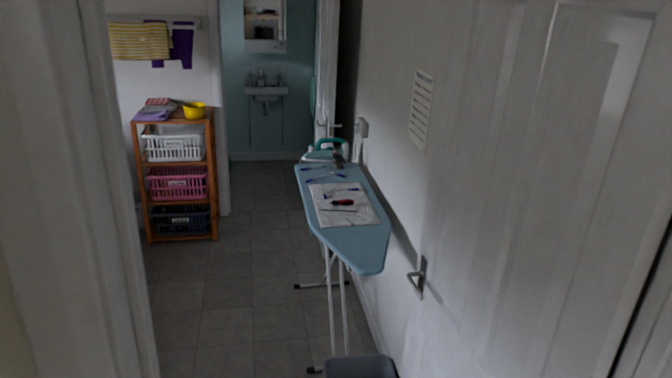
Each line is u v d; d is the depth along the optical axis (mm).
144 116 3022
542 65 896
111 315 425
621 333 773
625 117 712
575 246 844
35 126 331
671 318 680
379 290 2511
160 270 3103
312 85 4252
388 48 2216
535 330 960
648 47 666
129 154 3485
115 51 2751
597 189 788
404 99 2011
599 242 773
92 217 382
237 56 4503
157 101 3227
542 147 912
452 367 1343
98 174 398
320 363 2433
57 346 409
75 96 350
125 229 447
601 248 770
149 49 2790
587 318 808
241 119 4771
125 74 3245
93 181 384
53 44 324
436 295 1440
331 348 2535
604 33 751
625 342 790
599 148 774
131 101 3328
